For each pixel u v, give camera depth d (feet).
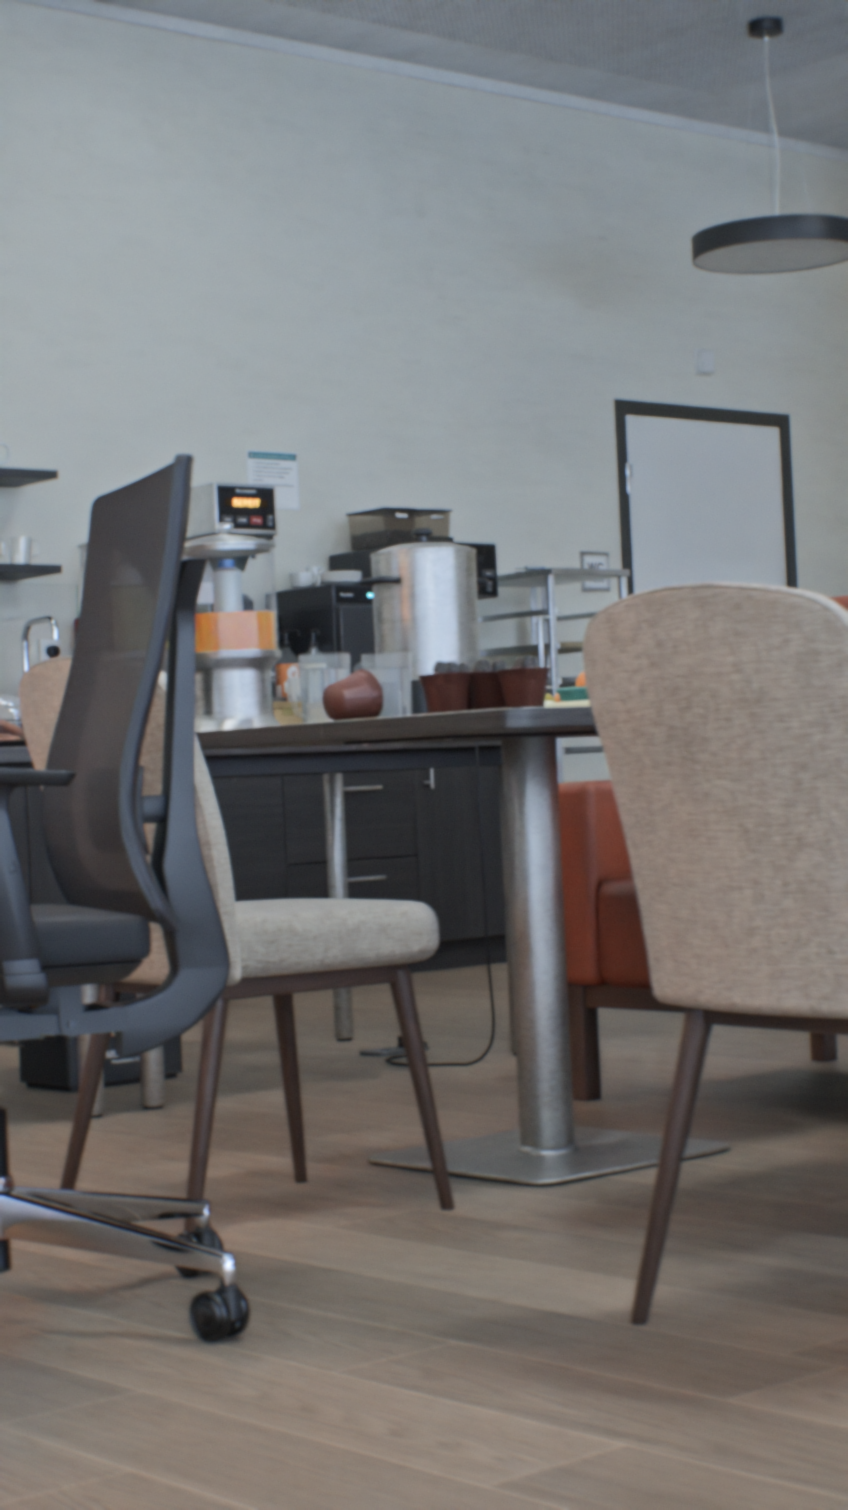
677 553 33.087
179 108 28.130
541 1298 10.189
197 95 28.300
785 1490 7.351
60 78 27.117
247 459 28.527
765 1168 13.195
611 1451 7.857
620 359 32.542
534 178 31.672
